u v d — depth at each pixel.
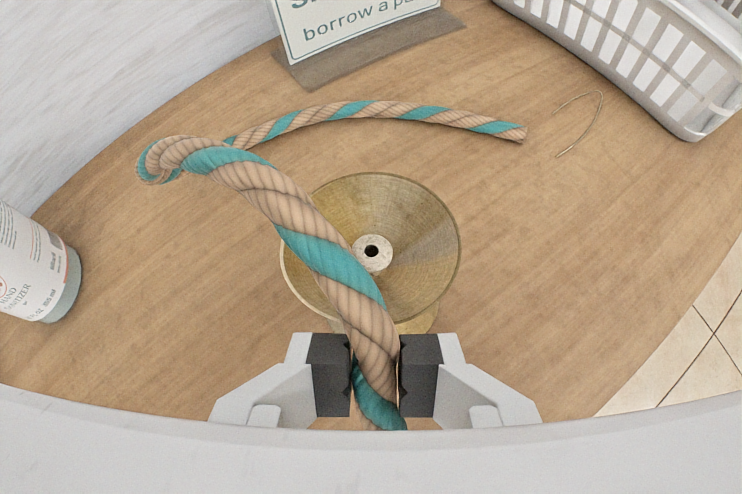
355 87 0.268
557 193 0.240
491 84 0.267
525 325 0.217
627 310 0.217
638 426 0.063
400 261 0.167
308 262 0.101
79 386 0.212
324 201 0.157
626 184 0.241
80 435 0.056
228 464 0.056
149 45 0.237
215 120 0.265
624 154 0.248
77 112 0.237
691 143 0.252
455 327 0.218
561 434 0.063
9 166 0.219
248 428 0.065
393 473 0.057
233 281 0.229
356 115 0.253
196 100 0.272
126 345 0.219
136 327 0.222
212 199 0.245
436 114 0.247
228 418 0.076
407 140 0.253
